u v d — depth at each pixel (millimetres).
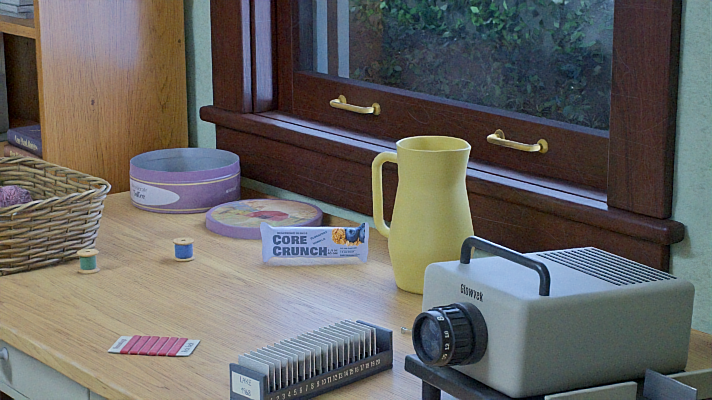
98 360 1847
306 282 2148
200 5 2763
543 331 1571
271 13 2664
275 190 2675
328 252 2230
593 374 1624
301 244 2228
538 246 2158
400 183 2080
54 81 2621
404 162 2058
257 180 2682
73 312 2025
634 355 1652
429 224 2053
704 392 1618
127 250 2310
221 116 2702
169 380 1780
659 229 1953
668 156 1950
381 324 1970
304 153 2559
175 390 1749
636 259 2018
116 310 2032
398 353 1864
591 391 1526
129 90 2722
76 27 2629
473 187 2215
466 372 1639
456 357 1591
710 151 1915
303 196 2612
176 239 2258
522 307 1555
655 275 1699
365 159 2401
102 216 2506
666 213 1970
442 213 2053
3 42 3340
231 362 1837
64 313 2021
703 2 1885
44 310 2034
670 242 1949
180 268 2217
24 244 2181
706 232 1941
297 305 2048
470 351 1601
